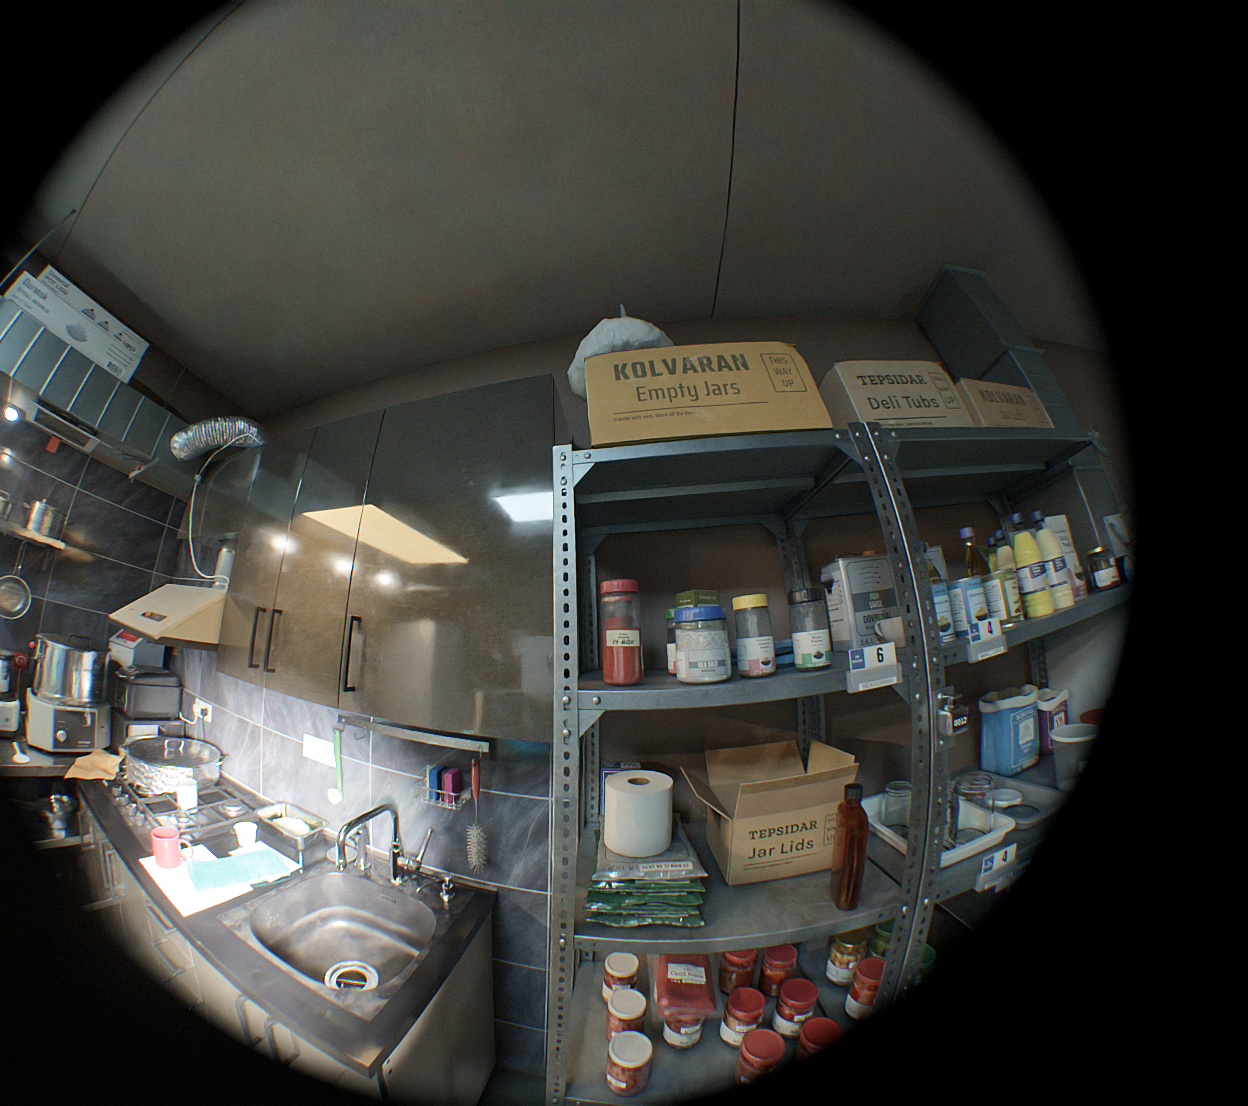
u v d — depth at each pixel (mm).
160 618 755
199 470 1190
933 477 598
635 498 784
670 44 401
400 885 687
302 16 275
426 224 903
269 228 808
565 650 514
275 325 1203
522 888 712
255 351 1318
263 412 1757
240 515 1032
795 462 635
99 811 447
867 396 584
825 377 682
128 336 817
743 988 327
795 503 806
